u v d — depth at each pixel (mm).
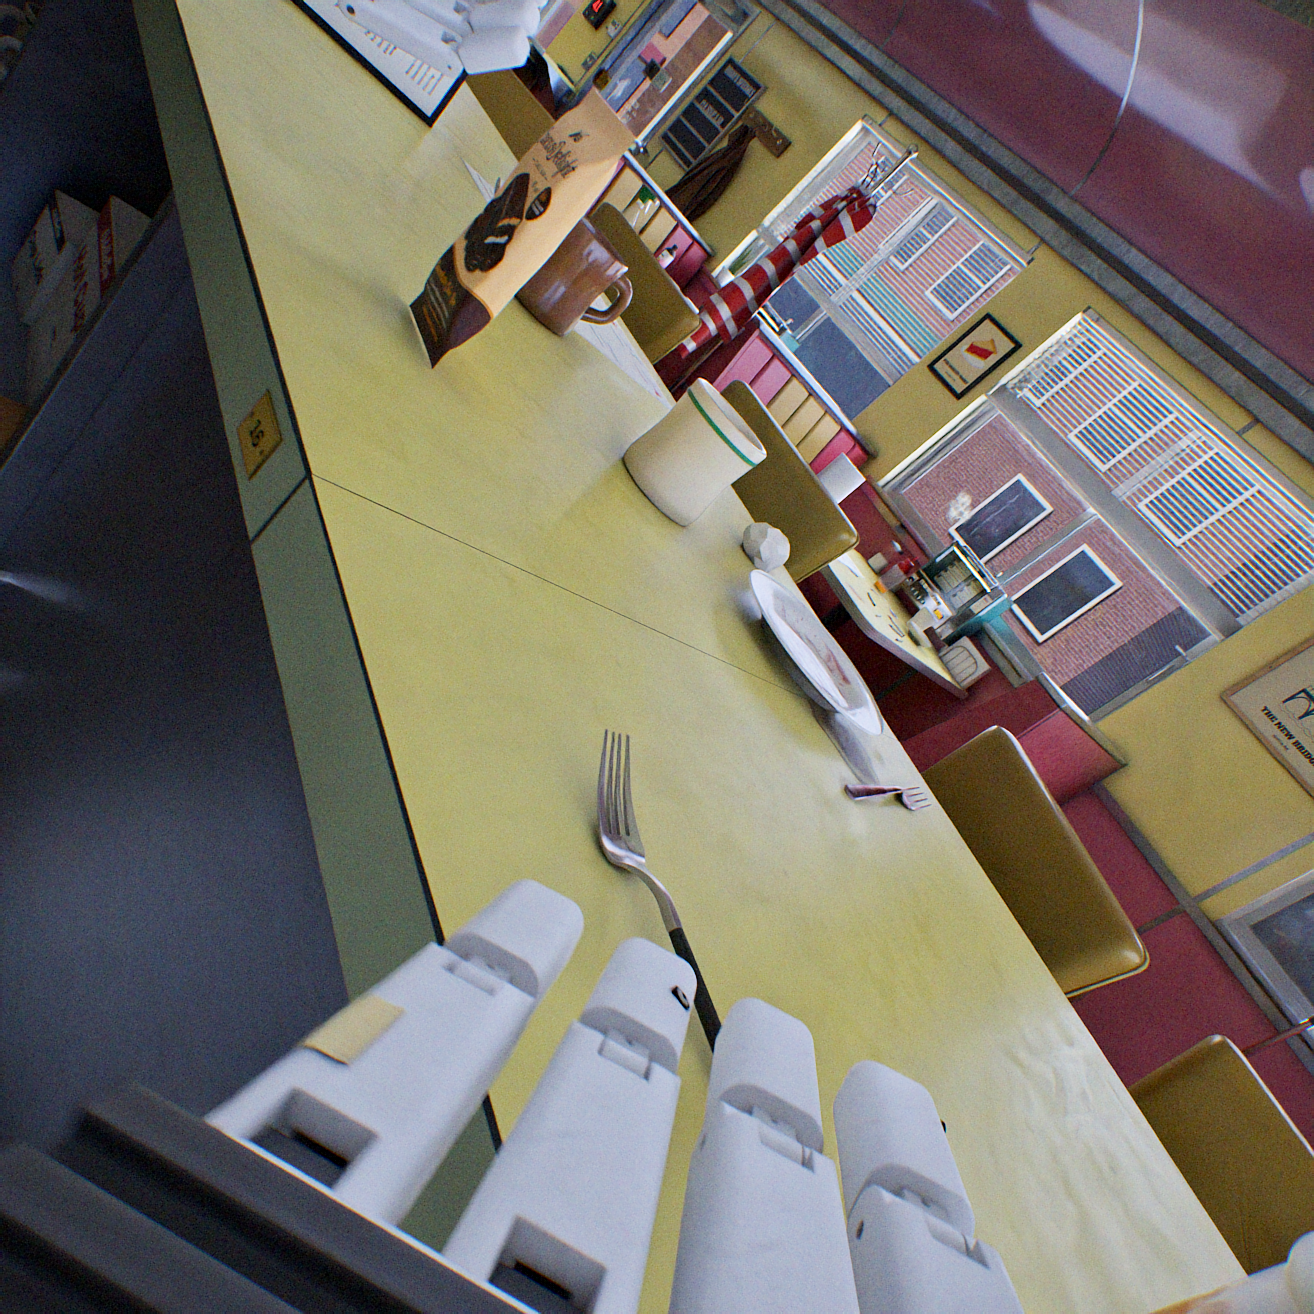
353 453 389
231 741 416
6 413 828
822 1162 95
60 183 1054
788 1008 371
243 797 399
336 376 426
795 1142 100
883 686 3613
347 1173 64
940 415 3739
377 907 266
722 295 2944
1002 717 2239
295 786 376
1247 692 2853
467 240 533
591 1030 100
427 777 286
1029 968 714
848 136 4418
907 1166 104
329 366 427
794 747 608
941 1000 515
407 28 380
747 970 365
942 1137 116
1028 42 3652
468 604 381
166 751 452
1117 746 3049
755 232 4644
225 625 445
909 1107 120
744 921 390
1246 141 2942
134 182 1083
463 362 589
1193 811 2873
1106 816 3020
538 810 323
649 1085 94
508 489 504
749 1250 74
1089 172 3543
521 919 122
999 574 3351
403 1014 85
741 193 4741
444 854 269
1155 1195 591
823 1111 341
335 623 315
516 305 817
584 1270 65
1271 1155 935
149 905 426
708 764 472
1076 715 2265
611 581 538
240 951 372
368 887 271
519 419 603
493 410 573
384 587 339
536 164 506
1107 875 2978
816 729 680
